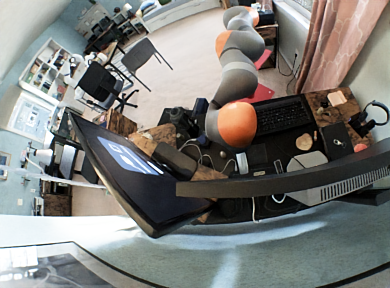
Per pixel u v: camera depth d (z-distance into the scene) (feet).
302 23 2.418
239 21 1.734
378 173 0.361
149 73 7.880
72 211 7.384
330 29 1.414
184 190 0.616
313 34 1.903
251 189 0.516
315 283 0.373
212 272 0.881
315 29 1.761
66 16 7.522
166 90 6.788
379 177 0.352
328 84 2.250
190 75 6.529
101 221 2.672
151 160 1.900
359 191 0.529
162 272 0.900
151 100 6.969
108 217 3.300
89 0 6.914
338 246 0.585
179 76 6.784
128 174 0.974
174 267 1.008
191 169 1.992
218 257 1.179
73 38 9.527
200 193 0.587
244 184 0.532
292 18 2.812
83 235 1.484
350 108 1.567
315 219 1.413
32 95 6.195
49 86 7.225
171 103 6.383
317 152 1.695
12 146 4.572
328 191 0.506
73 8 7.122
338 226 0.886
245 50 1.600
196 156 2.509
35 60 5.784
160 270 0.935
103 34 9.868
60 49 7.662
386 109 0.743
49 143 3.982
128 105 7.148
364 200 0.465
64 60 8.351
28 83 5.361
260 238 1.484
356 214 0.877
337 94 1.683
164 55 7.992
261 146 2.123
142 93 7.462
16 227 0.790
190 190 0.606
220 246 1.496
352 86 1.683
